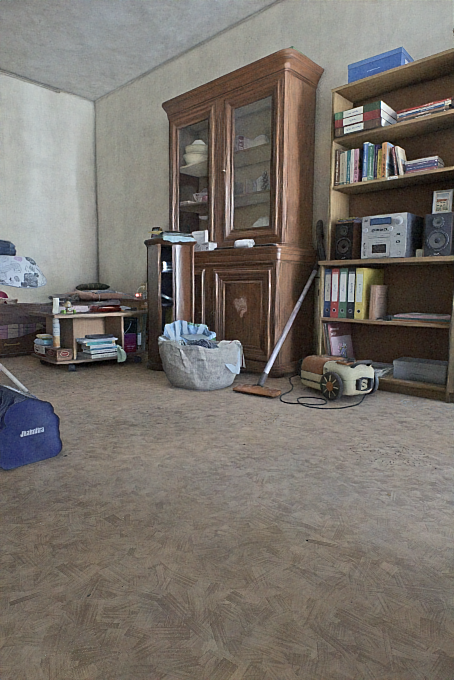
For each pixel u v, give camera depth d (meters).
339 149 2.859
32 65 4.375
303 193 3.173
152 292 3.335
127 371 3.248
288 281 3.065
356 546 1.076
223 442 1.786
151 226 4.651
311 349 3.352
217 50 3.834
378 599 0.894
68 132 5.030
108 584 0.935
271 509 1.252
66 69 4.453
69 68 4.432
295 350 3.195
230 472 1.499
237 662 0.743
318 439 1.827
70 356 3.217
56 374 3.125
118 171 4.993
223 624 0.826
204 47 3.938
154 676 0.715
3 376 3.047
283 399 2.470
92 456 1.632
